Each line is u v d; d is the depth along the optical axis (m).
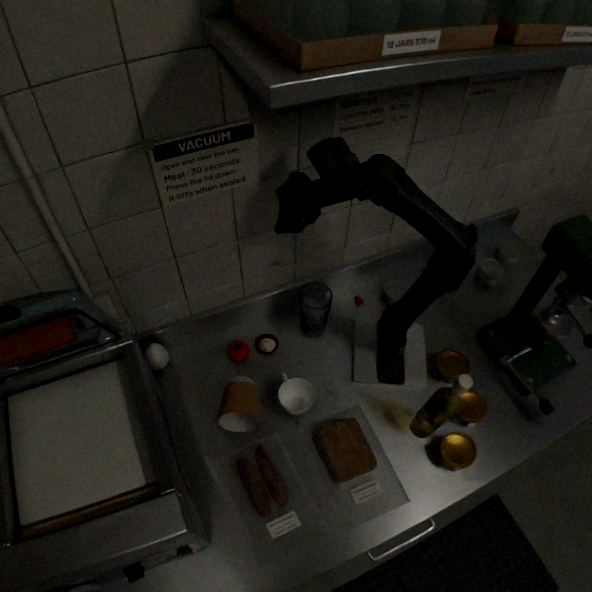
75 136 0.676
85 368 0.890
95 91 0.636
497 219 1.412
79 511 0.702
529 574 1.475
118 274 0.944
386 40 0.480
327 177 0.780
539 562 1.501
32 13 0.511
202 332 1.197
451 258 0.808
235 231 0.998
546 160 1.311
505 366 1.131
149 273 0.982
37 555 0.616
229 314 1.187
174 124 0.740
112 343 0.875
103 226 0.835
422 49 0.509
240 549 0.867
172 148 0.771
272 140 0.852
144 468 0.758
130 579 0.740
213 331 1.215
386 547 1.587
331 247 1.189
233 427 1.039
